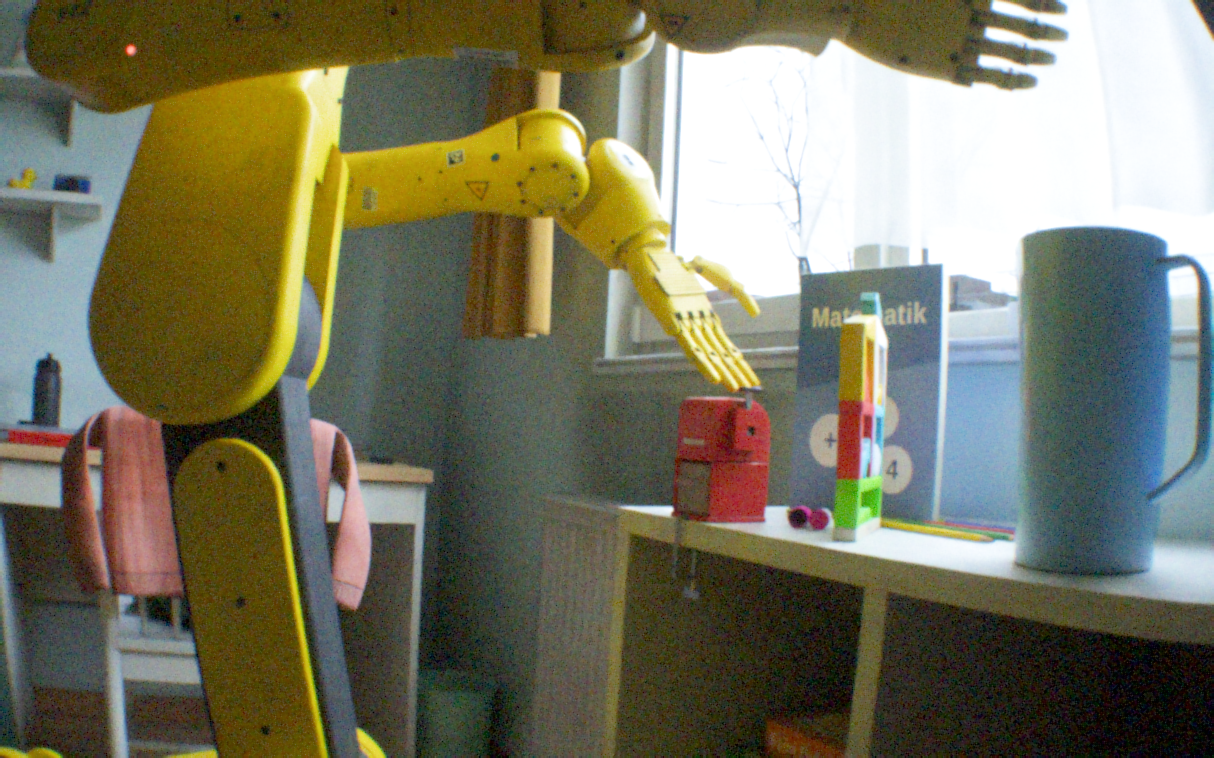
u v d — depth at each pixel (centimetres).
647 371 170.9
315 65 52.7
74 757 184.6
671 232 186.3
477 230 213.8
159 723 223.7
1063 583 55.8
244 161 65.2
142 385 63.9
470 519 245.2
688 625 104.8
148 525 139.2
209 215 64.9
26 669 198.0
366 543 150.8
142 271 64.2
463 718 205.5
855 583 71.6
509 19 51.0
